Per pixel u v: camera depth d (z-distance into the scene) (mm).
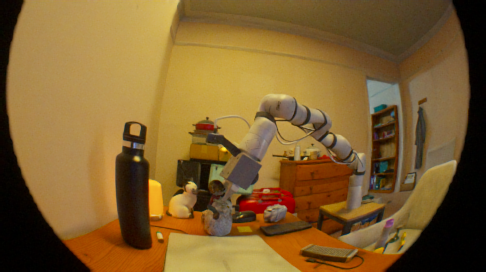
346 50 2854
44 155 141
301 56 2644
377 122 3568
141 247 232
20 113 81
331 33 2722
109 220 324
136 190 277
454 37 851
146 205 286
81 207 216
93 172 315
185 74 2380
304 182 1659
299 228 432
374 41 2672
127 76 526
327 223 1484
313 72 2620
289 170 1850
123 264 134
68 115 242
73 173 229
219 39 2591
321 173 1707
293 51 2682
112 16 372
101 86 376
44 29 136
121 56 468
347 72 2715
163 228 389
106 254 135
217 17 2600
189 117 2225
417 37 2109
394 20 2013
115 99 457
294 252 289
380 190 2660
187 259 226
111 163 418
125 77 512
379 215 605
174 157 2058
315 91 2532
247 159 461
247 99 2379
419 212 297
